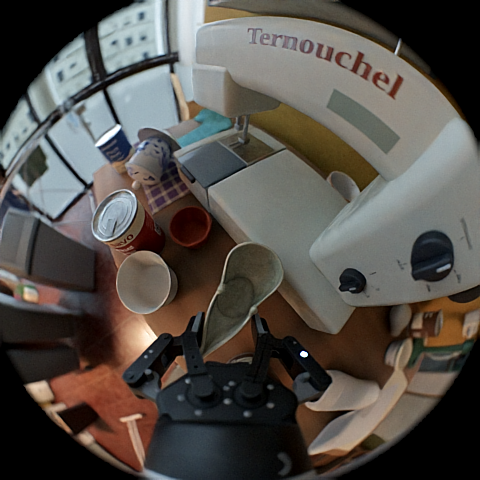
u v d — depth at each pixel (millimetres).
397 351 155
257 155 242
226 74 96
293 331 215
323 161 375
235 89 113
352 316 225
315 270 177
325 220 206
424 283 53
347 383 141
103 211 155
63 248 586
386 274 86
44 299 671
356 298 133
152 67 653
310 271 177
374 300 109
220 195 206
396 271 76
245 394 54
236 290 193
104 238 142
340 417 123
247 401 54
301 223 200
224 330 155
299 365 81
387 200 67
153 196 284
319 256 156
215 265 247
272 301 232
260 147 252
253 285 188
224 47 68
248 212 199
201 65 101
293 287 174
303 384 67
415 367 143
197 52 86
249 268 188
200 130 372
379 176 113
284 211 205
